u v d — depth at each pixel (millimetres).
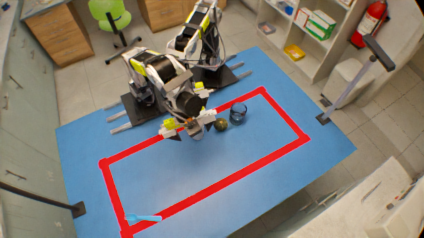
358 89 1708
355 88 1697
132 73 713
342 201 759
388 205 670
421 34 1203
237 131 1034
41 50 2130
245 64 1274
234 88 1177
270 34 2489
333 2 1773
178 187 898
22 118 1312
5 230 724
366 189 777
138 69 615
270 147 986
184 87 560
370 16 1406
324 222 724
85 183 910
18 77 1449
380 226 606
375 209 734
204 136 1023
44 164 1359
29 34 1930
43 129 1547
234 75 1193
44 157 1397
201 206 855
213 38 903
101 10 1763
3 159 968
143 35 2711
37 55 1970
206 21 762
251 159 957
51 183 1340
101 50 2583
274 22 2620
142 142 1012
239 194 877
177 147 995
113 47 2604
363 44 1597
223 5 2817
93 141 1020
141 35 2713
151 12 2415
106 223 822
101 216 836
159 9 2434
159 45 2594
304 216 1115
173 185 902
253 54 1319
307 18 1835
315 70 2170
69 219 1345
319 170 921
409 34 1311
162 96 584
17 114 1268
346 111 2033
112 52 2554
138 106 1062
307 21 1870
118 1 1774
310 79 2123
